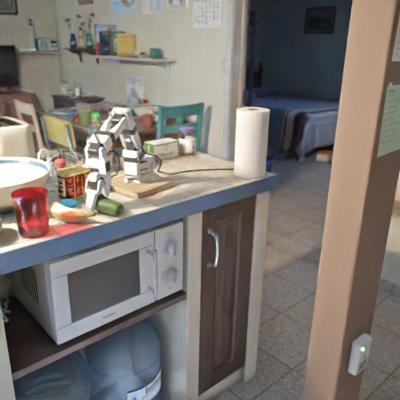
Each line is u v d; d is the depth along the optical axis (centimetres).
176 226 135.2
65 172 126.8
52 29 490.8
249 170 149.5
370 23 111.0
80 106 404.8
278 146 554.9
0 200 109.6
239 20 301.2
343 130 122.9
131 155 133.1
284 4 678.0
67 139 301.8
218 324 162.7
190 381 159.1
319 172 486.4
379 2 108.2
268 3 699.6
